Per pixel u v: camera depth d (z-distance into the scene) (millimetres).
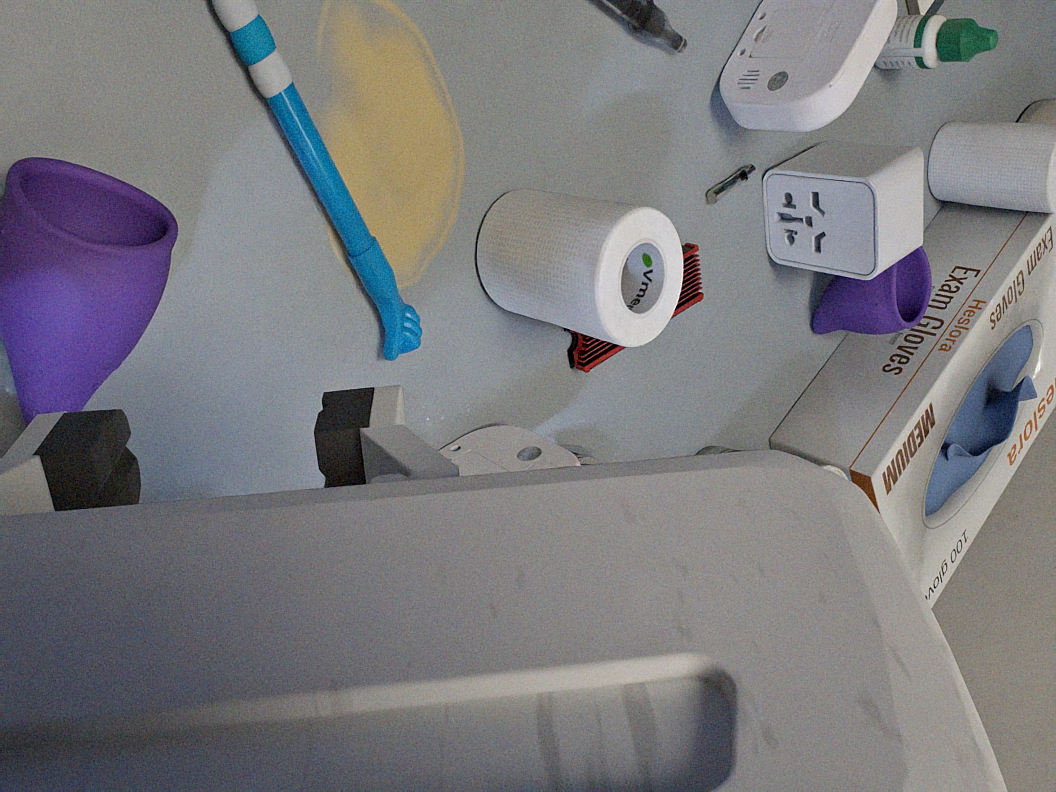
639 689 94
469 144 354
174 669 95
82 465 154
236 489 322
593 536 112
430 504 119
